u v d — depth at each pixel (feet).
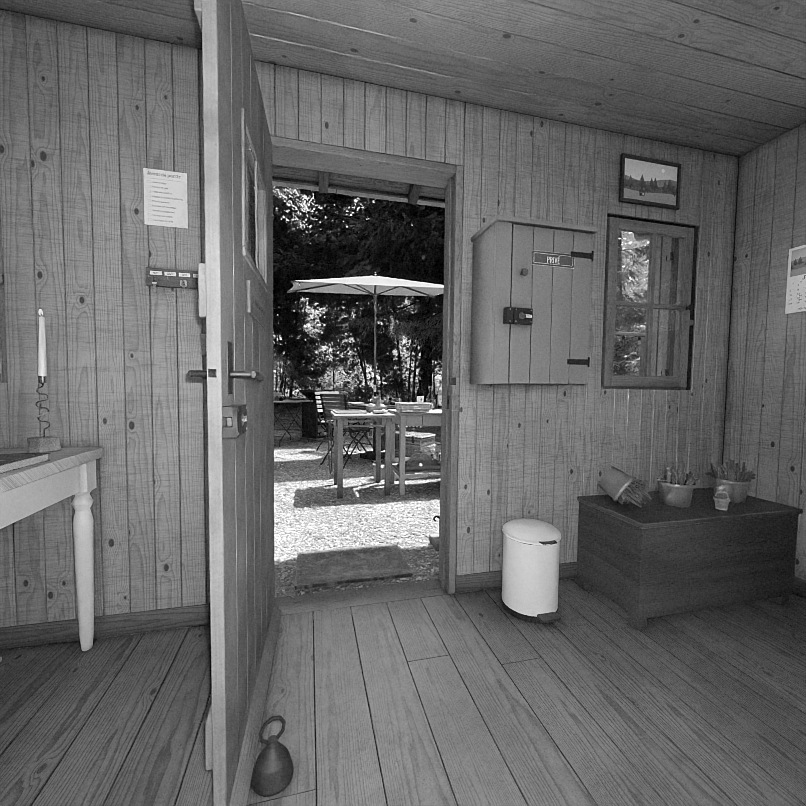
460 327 5.902
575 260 5.412
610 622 5.399
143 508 4.982
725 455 7.230
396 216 32.236
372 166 5.607
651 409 6.827
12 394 4.584
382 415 11.166
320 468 15.150
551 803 3.046
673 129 6.264
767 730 3.718
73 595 4.844
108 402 4.826
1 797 3.044
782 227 6.358
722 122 6.086
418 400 12.775
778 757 3.447
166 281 4.862
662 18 4.383
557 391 6.354
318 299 46.682
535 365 5.348
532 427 6.277
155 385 4.940
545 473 6.379
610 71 5.128
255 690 3.833
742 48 4.758
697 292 6.935
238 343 3.072
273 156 5.388
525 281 5.244
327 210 41.532
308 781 3.193
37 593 4.750
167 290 4.917
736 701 4.059
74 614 4.858
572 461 6.492
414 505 10.541
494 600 5.919
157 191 4.829
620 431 6.693
